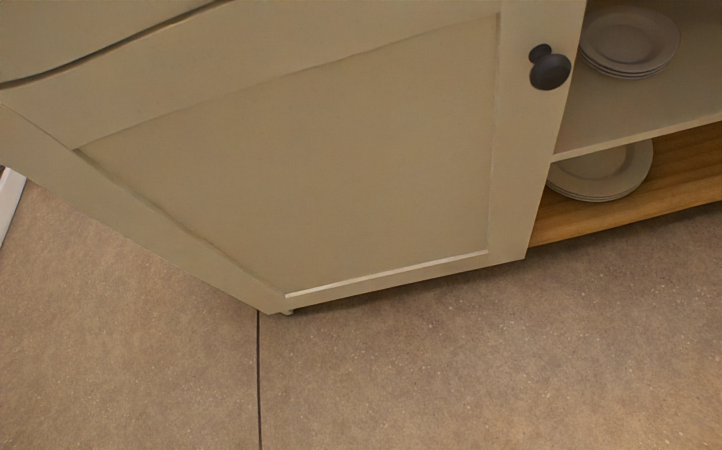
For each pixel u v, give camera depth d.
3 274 1.216
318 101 0.353
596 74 0.561
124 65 0.283
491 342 0.785
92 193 0.404
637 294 0.754
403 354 0.816
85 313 1.063
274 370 0.866
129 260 1.106
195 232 0.517
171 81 0.303
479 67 0.344
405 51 0.320
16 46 0.258
